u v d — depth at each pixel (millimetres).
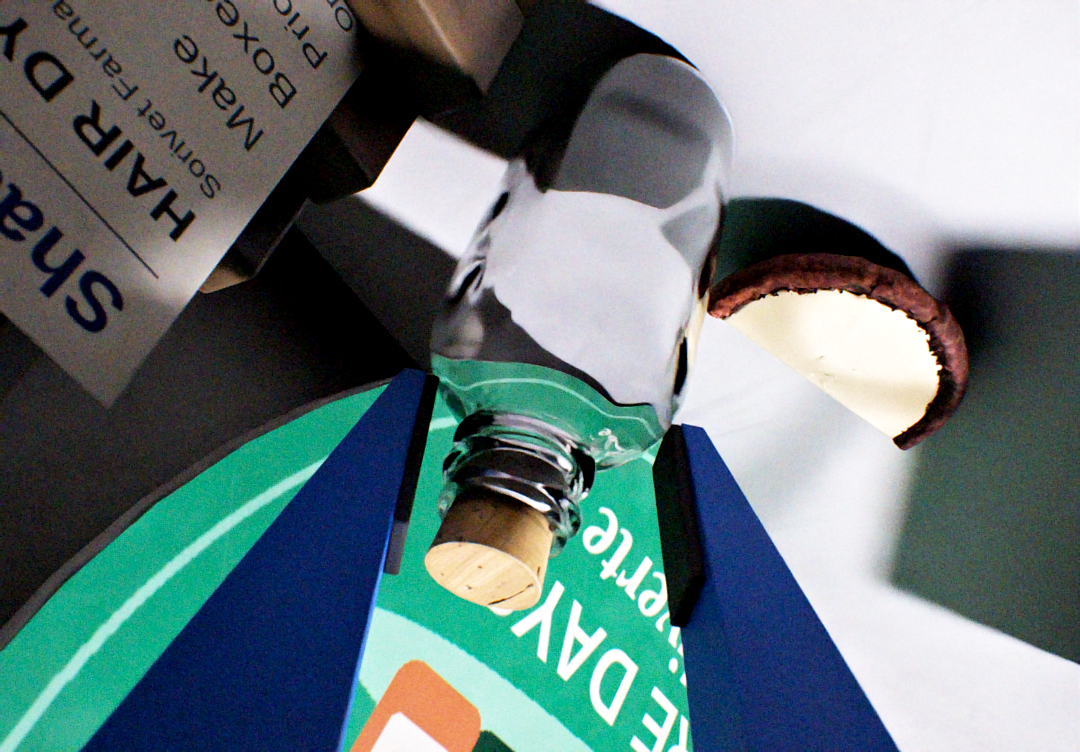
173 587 149
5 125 98
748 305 193
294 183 157
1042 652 271
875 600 275
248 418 233
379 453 120
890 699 311
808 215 189
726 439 243
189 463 217
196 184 117
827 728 97
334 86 142
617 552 224
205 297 231
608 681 220
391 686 177
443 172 207
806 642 107
